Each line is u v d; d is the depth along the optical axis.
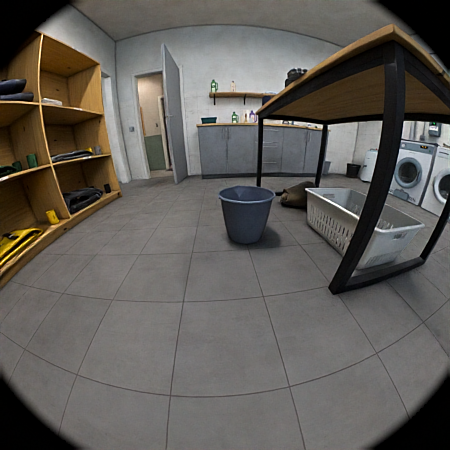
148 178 3.025
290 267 0.663
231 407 0.241
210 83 2.263
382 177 0.295
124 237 0.943
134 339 0.389
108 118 2.363
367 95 0.486
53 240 0.897
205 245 0.846
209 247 0.828
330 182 2.291
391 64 0.164
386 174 0.285
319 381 0.267
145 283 0.602
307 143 2.335
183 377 0.306
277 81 2.268
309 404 0.222
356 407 0.178
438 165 0.944
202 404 0.248
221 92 2.193
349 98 0.589
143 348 0.367
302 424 0.183
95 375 0.267
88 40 1.065
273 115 1.236
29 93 0.471
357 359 0.288
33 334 0.302
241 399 0.257
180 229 1.020
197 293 0.561
